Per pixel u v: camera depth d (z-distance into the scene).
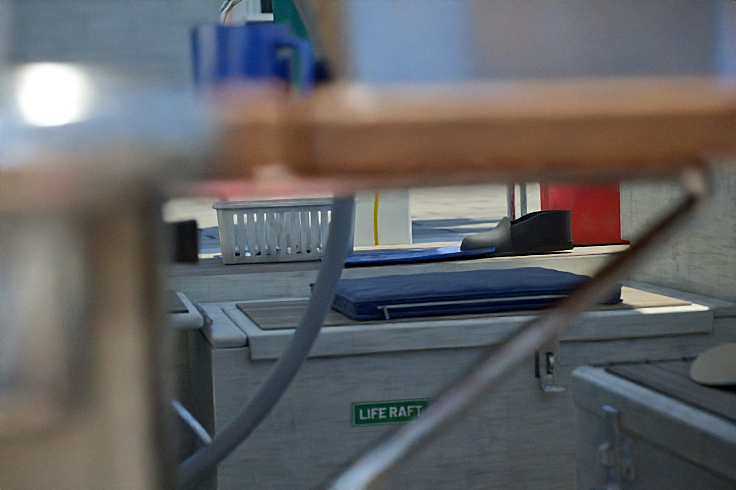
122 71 1.362
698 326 2.539
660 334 2.527
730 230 2.612
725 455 1.447
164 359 0.698
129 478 0.475
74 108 0.261
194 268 3.145
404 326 2.442
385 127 0.373
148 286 0.695
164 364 0.698
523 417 2.503
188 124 0.277
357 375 2.444
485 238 3.145
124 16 1.359
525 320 2.480
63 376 0.355
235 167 0.336
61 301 0.354
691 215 0.743
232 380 2.405
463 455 2.486
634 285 2.943
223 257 3.218
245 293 2.955
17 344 0.350
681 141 0.388
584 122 0.383
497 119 0.378
